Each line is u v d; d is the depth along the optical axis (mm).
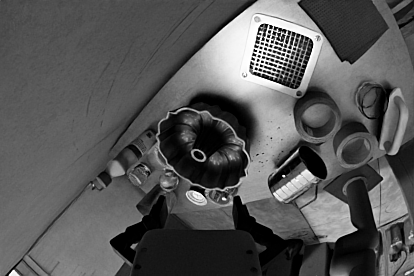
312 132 350
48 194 392
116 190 2278
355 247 311
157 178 773
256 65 331
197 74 420
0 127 72
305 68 303
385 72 213
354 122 308
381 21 154
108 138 579
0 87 53
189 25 240
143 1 116
